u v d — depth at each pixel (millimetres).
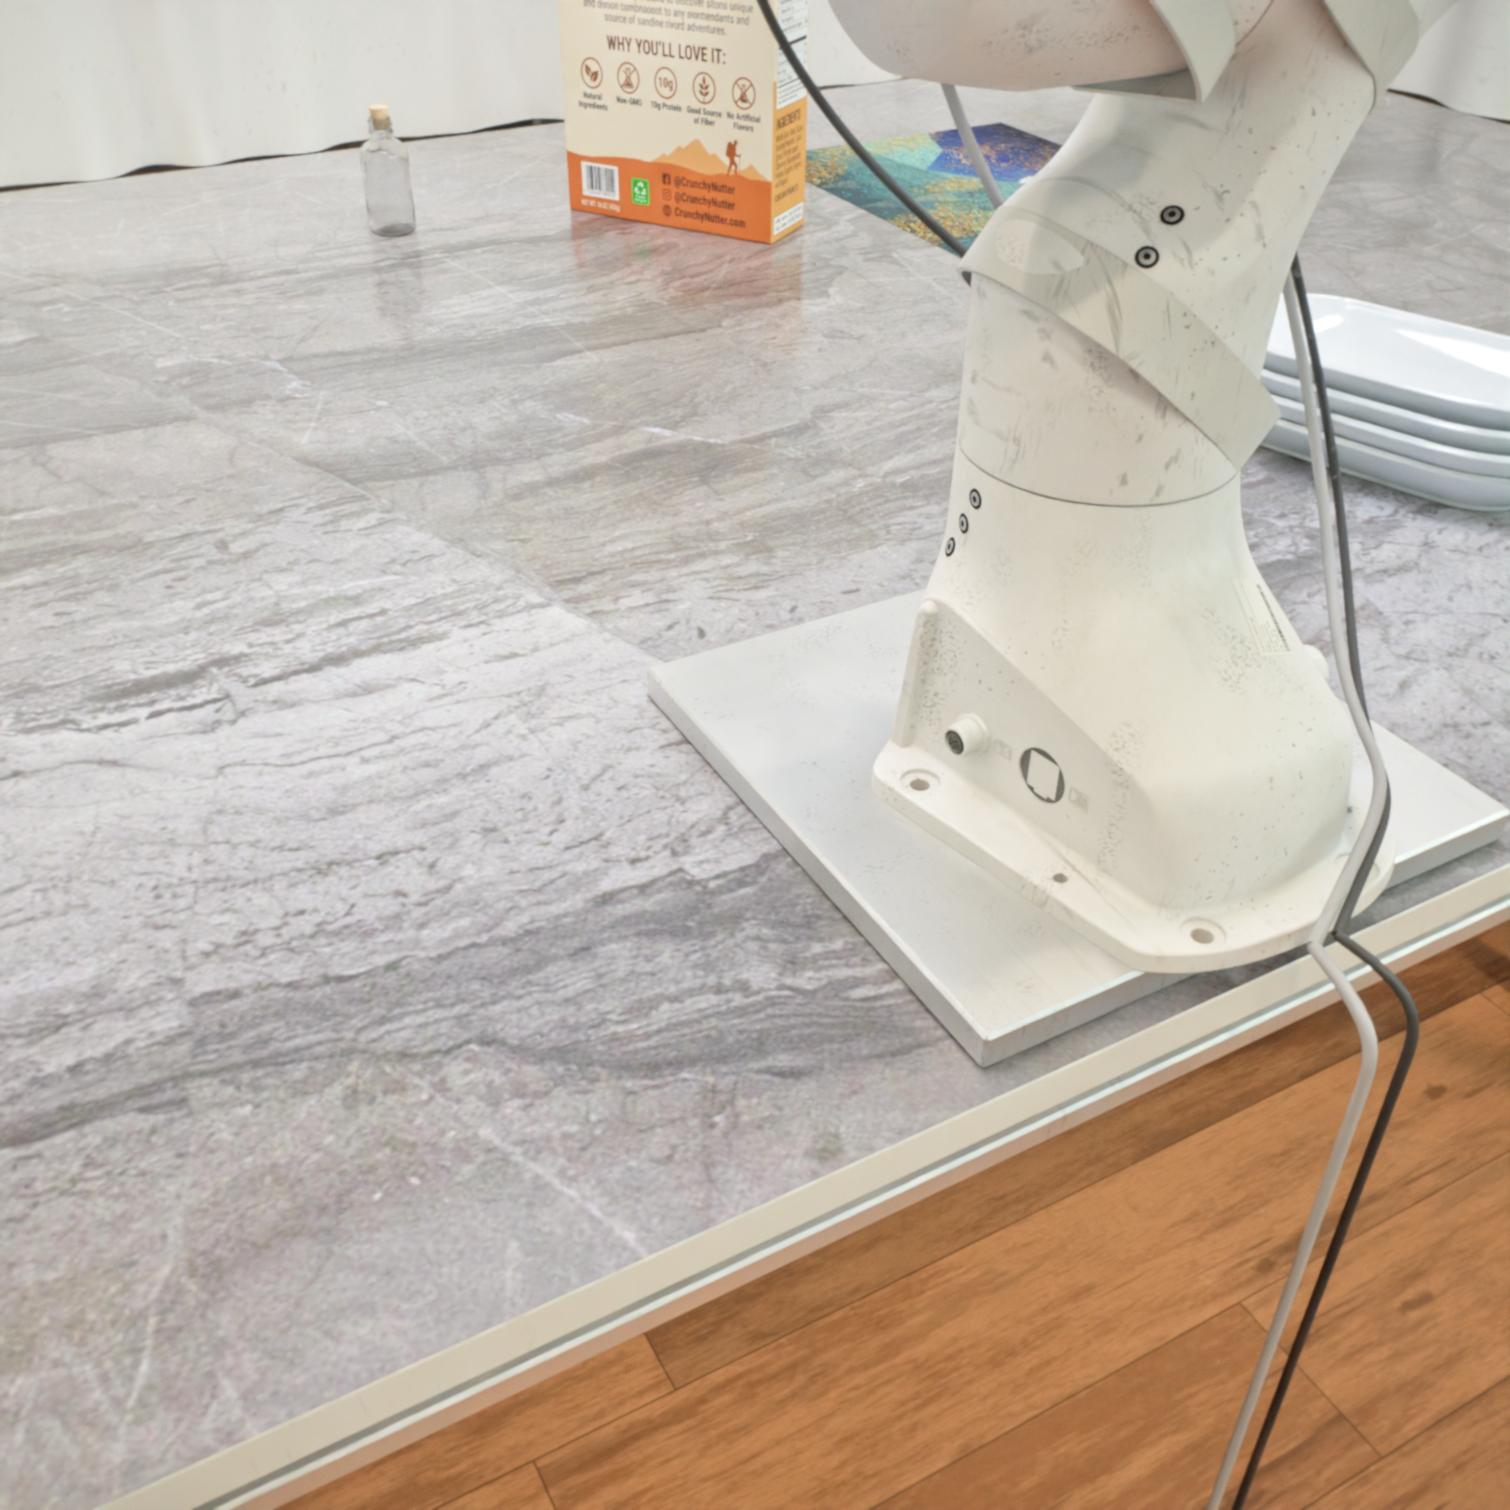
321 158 1492
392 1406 457
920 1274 1514
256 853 639
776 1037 558
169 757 694
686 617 797
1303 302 640
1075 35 450
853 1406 1400
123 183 1418
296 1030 558
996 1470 1352
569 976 582
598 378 1054
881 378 1058
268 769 687
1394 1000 1826
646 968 586
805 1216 515
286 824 655
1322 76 494
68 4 1348
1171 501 560
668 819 660
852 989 578
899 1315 1476
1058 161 566
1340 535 663
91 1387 444
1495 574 842
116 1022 561
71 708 724
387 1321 462
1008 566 586
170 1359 451
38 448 955
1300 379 646
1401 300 1194
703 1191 502
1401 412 879
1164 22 449
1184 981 583
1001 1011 546
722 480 927
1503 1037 1779
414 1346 456
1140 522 562
